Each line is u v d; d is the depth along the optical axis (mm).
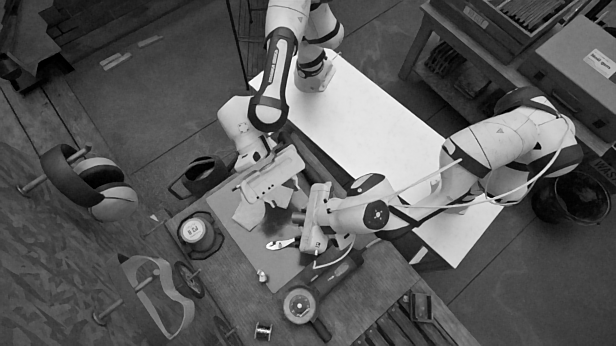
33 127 2215
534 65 1612
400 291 1131
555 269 1947
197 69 2411
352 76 1566
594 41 1598
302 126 1464
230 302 1108
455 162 675
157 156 2156
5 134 2193
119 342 459
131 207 616
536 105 699
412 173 1393
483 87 2129
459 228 1312
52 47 2153
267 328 1048
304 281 1137
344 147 1431
